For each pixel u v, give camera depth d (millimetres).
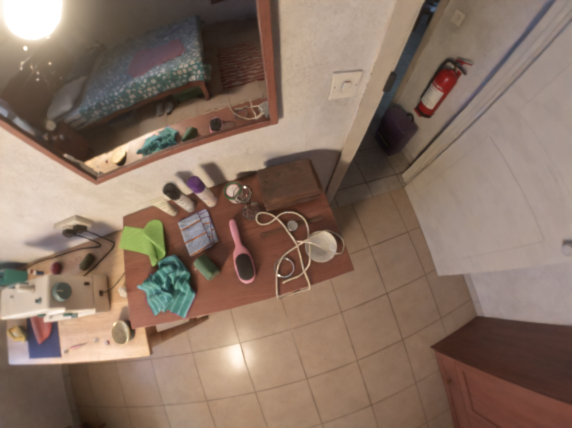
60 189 445
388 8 295
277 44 336
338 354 1253
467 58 869
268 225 700
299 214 707
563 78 373
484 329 1057
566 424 264
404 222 1583
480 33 719
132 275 635
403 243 1522
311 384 1181
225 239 684
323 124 620
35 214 474
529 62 491
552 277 686
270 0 253
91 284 627
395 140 1600
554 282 674
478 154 883
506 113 660
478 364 787
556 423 302
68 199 497
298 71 411
